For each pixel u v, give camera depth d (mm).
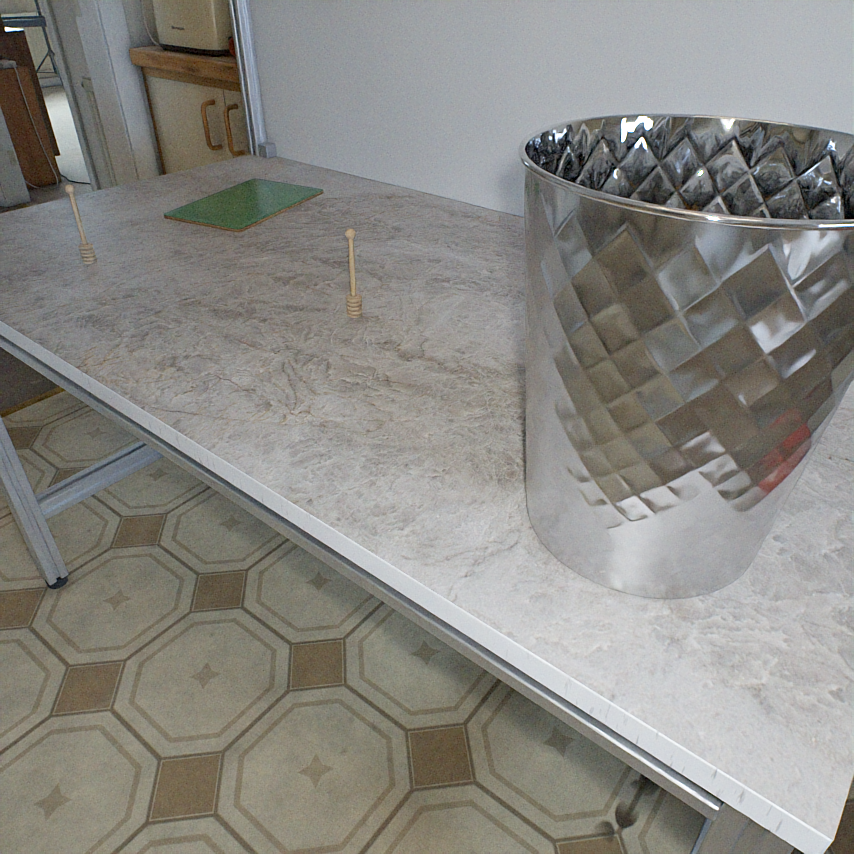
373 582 571
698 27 890
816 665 449
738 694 431
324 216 1178
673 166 515
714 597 495
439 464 618
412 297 911
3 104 3600
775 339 348
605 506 452
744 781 386
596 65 992
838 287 332
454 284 947
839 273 326
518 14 1031
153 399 702
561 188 355
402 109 1241
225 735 1212
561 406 437
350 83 1290
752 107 892
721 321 344
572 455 449
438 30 1126
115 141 2011
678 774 441
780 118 878
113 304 885
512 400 707
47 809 1106
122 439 1929
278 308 880
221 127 1829
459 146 1200
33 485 1763
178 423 667
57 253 1027
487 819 1099
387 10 1169
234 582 1502
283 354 781
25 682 1294
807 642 463
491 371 754
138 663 1331
